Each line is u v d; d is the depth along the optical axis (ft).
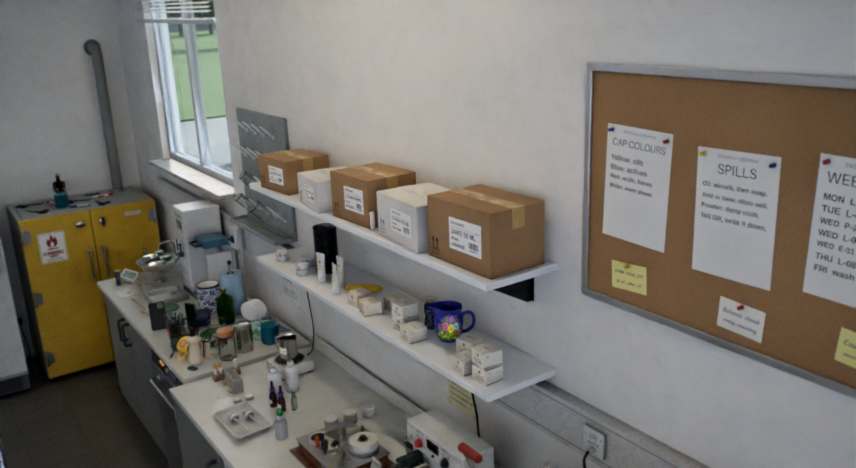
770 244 5.648
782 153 5.435
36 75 18.499
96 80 18.874
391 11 9.165
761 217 5.664
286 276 11.010
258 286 14.676
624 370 7.178
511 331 8.475
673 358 6.667
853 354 5.296
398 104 9.438
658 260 6.538
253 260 14.621
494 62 7.825
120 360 16.260
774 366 5.800
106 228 18.221
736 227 5.853
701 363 6.430
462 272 7.457
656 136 6.298
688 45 5.933
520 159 7.791
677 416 6.759
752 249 5.778
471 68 8.146
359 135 10.374
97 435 16.121
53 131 18.978
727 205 5.879
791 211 5.465
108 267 18.445
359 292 9.754
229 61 13.644
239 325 12.750
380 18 9.390
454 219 7.496
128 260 18.680
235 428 10.372
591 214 7.075
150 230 18.826
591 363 7.526
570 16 6.863
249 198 13.119
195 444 11.021
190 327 12.266
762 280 5.760
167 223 19.040
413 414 10.422
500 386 7.633
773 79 5.361
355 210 9.118
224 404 11.033
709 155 5.923
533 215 7.375
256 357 12.469
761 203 5.642
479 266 7.326
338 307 9.802
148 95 18.203
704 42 5.814
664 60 6.139
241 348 12.581
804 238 5.425
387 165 9.586
